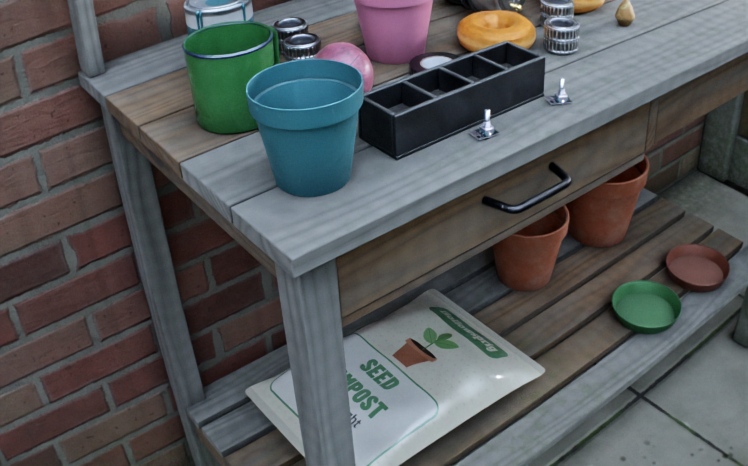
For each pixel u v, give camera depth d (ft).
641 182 5.402
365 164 2.784
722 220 7.175
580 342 4.958
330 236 2.460
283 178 2.618
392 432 4.152
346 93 2.680
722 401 5.413
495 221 3.123
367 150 2.859
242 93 2.914
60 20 3.484
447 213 2.927
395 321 4.798
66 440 4.484
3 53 3.373
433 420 4.224
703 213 7.280
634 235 5.815
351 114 2.494
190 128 3.062
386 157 2.815
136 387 4.660
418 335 4.685
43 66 3.526
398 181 2.688
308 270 2.439
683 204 7.414
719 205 7.371
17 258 3.839
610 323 5.078
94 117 3.805
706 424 5.257
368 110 2.815
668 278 5.399
